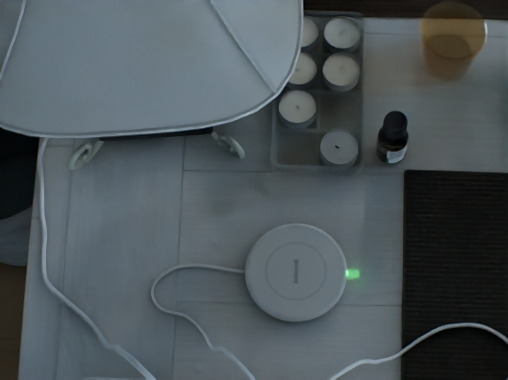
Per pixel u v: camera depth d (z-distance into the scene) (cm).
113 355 114.8
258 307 116.1
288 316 114.6
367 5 127.3
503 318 114.6
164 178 121.2
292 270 116.2
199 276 117.4
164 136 121.1
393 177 120.5
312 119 121.8
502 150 121.1
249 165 121.4
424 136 122.0
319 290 115.4
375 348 114.3
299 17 100.9
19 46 94.7
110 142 122.8
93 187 121.1
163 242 118.8
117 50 93.9
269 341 114.9
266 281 115.9
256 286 115.7
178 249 118.5
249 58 96.5
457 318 114.8
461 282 116.1
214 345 114.9
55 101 96.4
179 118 97.4
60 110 96.8
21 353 115.1
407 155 121.3
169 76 95.4
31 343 115.4
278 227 117.9
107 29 92.7
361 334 114.8
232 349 114.7
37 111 97.1
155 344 115.1
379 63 125.0
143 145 122.6
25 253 189.5
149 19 92.3
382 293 116.2
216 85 96.4
